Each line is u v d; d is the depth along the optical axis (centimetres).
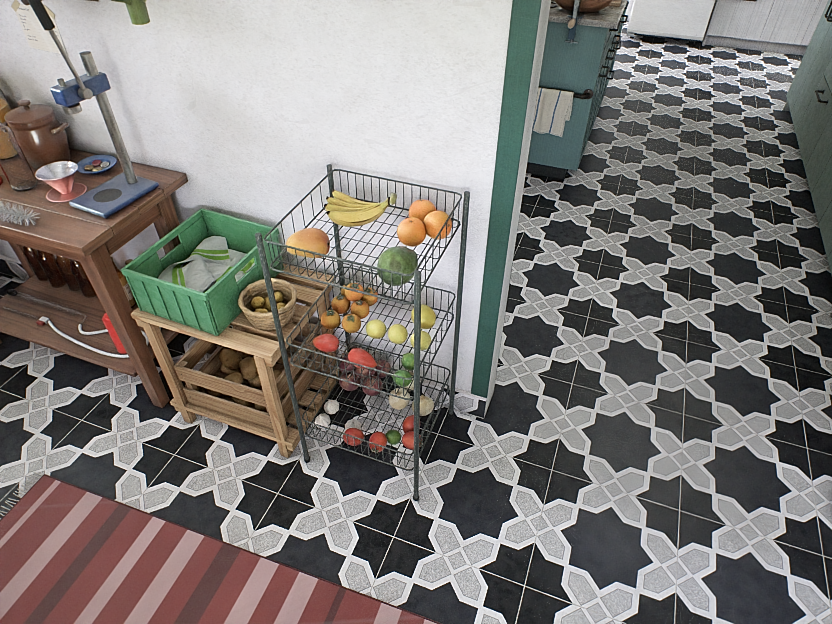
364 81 142.4
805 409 212.9
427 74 135.5
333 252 184.2
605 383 221.9
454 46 129.1
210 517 180.1
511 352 234.0
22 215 160.7
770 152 366.6
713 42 521.9
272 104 156.6
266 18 141.2
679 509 182.9
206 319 162.9
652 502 184.6
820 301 258.5
